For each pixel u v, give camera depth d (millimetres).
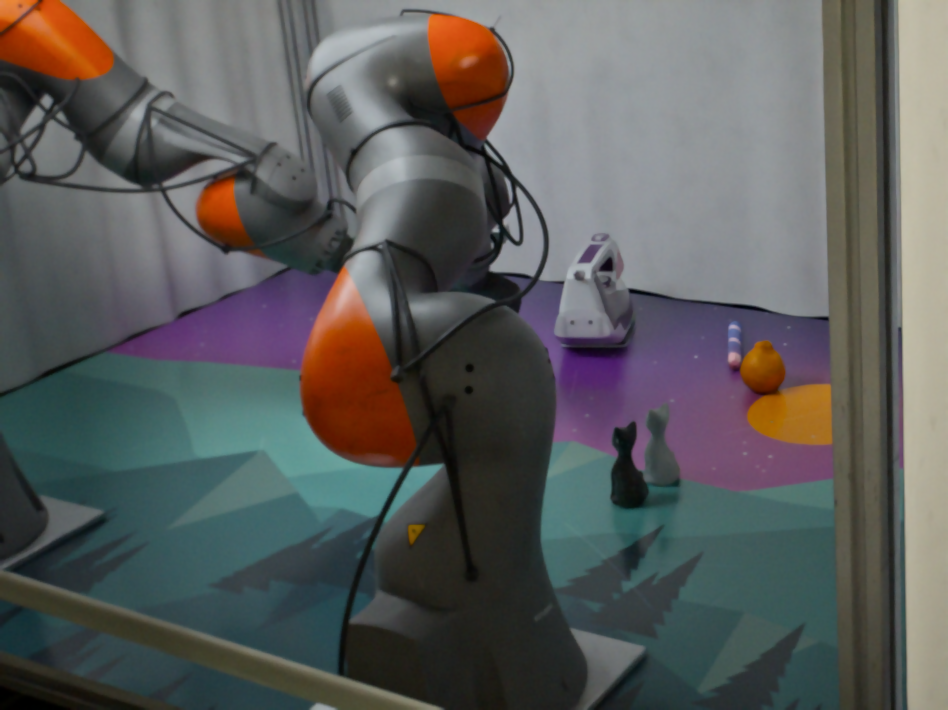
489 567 1536
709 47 2627
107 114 2142
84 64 2120
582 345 2599
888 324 1154
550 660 1600
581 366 2527
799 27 2537
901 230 1096
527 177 2876
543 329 2691
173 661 1749
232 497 2128
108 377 2555
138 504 2118
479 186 1663
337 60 1710
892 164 1117
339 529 2030
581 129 2792
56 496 2150
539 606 1595
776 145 2618
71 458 2265
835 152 1099
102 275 2655
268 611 1843
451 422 1461
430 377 1458
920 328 1197
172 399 2459
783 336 2620
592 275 2508
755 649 1729
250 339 2697
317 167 3037
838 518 1201
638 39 2682
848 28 1073
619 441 2030
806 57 2552
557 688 1602
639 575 1891
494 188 1965
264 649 1765
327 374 1468
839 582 1220
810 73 2560
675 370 2496
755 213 2696
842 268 1127
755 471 2145
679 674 1688
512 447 1511
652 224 2798
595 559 1931
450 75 1726
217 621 1826
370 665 1520
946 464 1273
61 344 2612
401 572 1540
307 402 1480
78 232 2602
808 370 2477
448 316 1488
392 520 1587
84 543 2019
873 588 1208
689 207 2745
